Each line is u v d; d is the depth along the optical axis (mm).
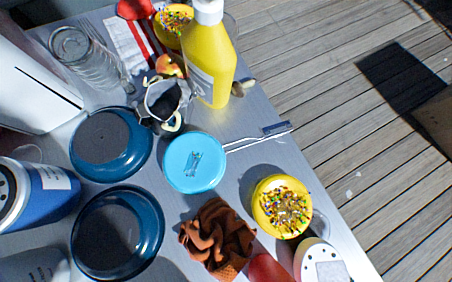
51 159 339
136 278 304
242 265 286
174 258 316
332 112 1419
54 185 263
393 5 1775
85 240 277
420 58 1634
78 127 319
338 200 1250
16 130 313
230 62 264
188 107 389
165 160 325
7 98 256
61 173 288
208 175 324
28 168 239
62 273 271
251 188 357
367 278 334
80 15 423
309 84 1467
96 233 280
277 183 334
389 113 1461
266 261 292
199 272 314
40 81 273
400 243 1213
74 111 348
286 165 375
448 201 1315
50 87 290
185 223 319
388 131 1420
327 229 350
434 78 1590
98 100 376
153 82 321
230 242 322
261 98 409
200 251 308
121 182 340
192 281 310
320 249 302
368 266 339
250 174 364
